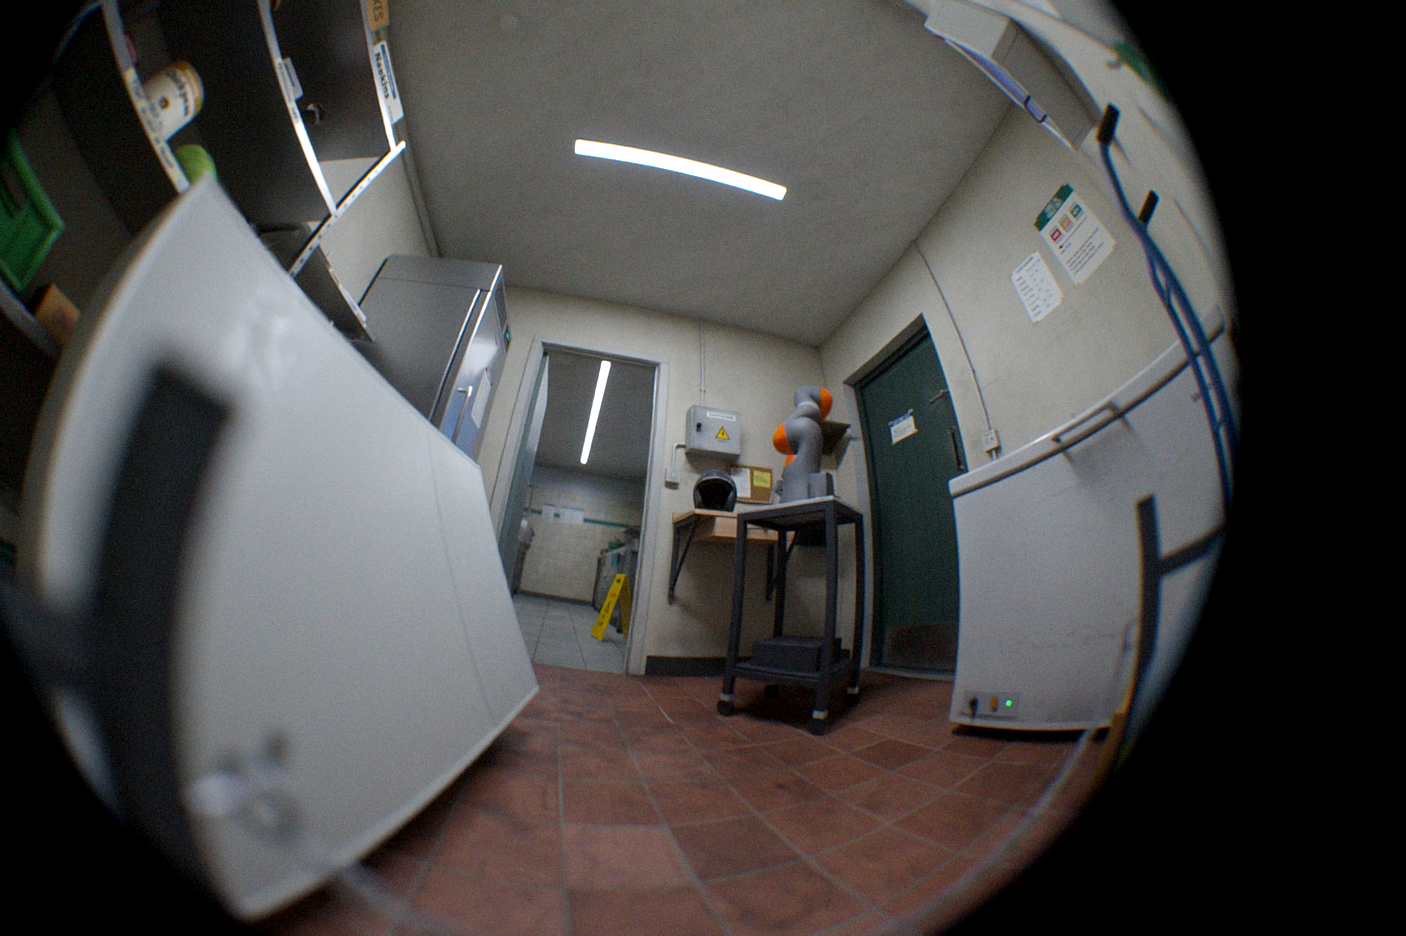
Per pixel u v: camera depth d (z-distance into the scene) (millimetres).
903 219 1667
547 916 149
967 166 1195
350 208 1458
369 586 436
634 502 6846
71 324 192
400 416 759
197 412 62
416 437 811
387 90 976
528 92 1497
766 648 1150
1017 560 531
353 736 249
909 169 1386
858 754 570
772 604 1922
